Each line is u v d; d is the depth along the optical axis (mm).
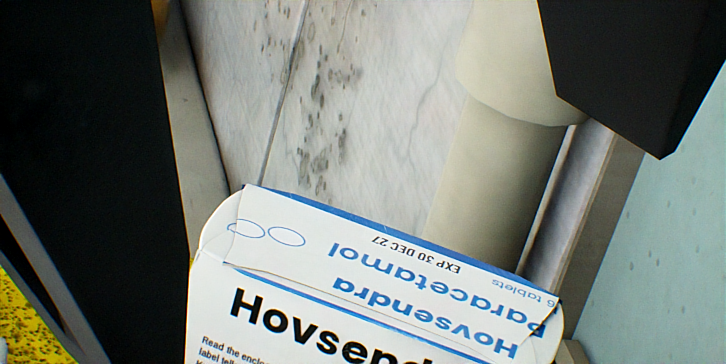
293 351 247
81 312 83
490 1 321
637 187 336
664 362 320
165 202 82
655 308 325
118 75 74
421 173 426
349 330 242
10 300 473
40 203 76
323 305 242
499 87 323
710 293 306
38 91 71
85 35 71
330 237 255
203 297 247
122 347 88
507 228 343
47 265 82
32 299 98
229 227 252
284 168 544
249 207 256
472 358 239
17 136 72
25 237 81
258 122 579
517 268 366
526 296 255
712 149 310
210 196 596
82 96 73
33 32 69
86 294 82
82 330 88
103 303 84
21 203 75
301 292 242
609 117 119
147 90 76
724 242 303
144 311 87
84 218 79
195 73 665
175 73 660
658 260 325
